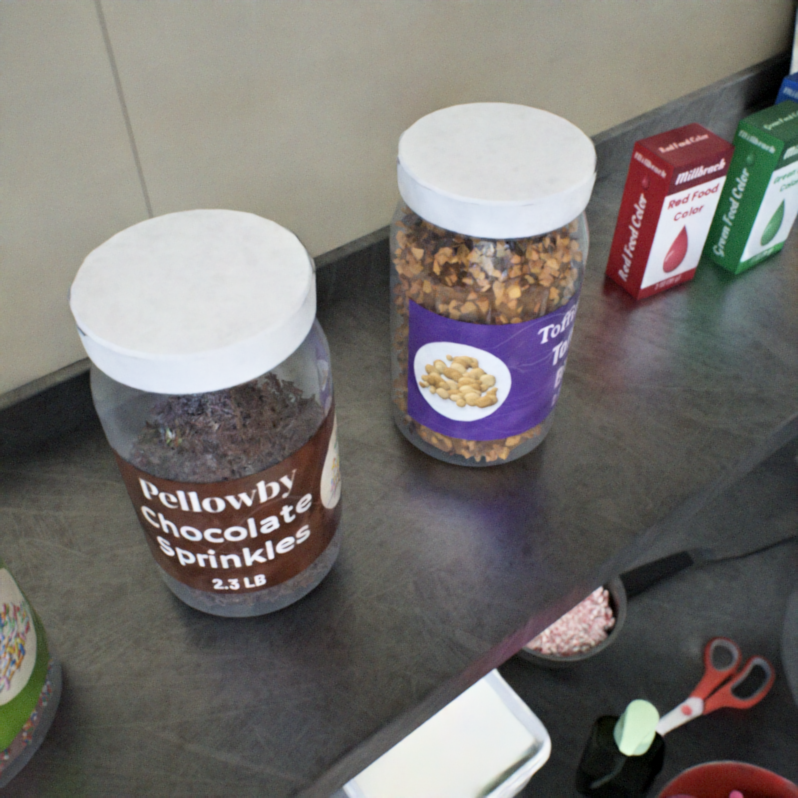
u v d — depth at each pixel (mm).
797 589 848
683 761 845
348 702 357
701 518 1057
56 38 355
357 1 437
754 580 993
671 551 1022
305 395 487
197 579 359
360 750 346
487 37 509
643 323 531
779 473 1107
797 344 516
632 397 485
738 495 1082
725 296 550
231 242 311
